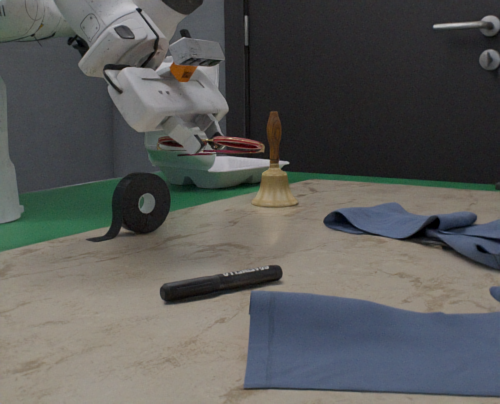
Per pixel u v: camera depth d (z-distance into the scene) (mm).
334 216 1045
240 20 2225
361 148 2040
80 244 953
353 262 831
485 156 1852
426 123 1933
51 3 1264
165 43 930
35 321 641
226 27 2255
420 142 1944
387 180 1545
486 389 481
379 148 2010
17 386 503
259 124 2223
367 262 830
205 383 500
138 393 486
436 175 1925
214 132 923
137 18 907
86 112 2449
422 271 788
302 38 2127
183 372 520
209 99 949
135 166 2508
